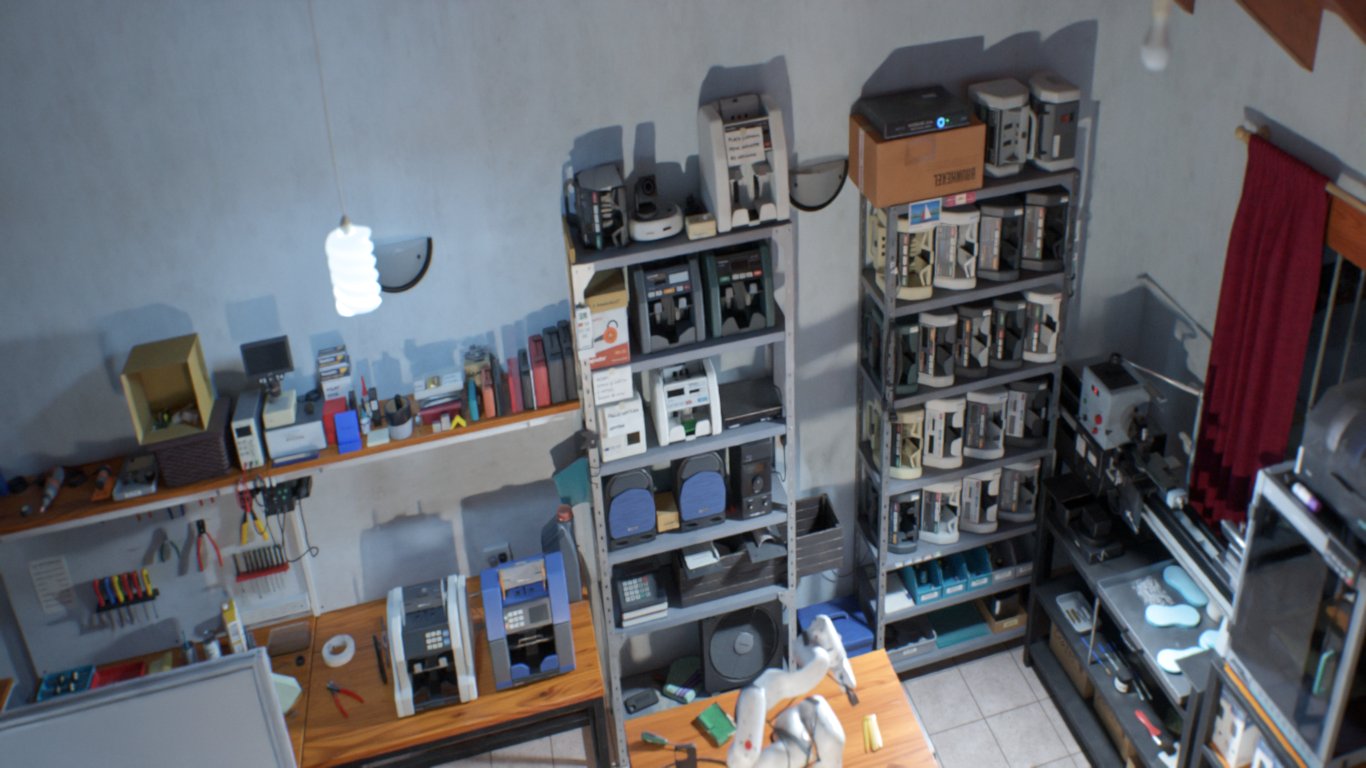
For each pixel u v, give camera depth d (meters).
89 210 3.724
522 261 4.219
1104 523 4.522
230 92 3.705
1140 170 4.804
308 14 3.678
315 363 4.154
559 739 5.034
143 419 3.863
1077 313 5.012
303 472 4.005
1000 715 4.969
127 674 4.321
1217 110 4.381
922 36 4.294
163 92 3.646
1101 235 4.881
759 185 4.123
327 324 4.109
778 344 4.657
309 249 3.983
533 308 4.304
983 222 4.374
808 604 5.250
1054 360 4.660
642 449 4.314
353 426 4.005
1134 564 4.517
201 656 4.385
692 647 5.164
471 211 4.091
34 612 4.211
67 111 3.586
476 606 4.531
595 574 4.862
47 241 3.724
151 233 3.811
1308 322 3.934
